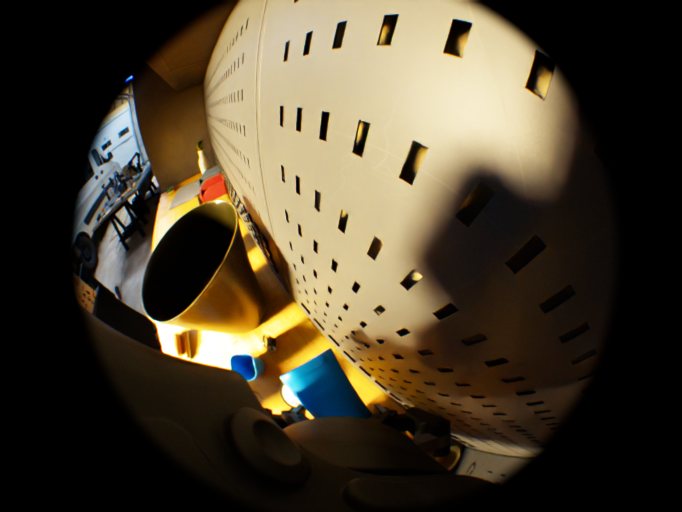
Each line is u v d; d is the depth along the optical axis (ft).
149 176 3.940
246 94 0.336
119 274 2.420
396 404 1.041
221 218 0.968
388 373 0.640
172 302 0.619
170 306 0.580
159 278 0.554
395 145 0.166
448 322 0.236
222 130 0.850
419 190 0.177
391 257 0.270
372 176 0.216
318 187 0.321
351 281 0.419
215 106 0.804
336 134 0.216
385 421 0.231
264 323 1.331
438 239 0.190
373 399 1.065
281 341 1.269
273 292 1.544
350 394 0.386
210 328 0.688
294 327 1.378
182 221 0.739
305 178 0.338
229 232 1.059
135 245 3.615
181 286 0.771
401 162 0.174
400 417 0.277
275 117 0.297
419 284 0.251
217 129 1.045
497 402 0.189
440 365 0.309
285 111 0.262
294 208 0.456
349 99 0.165
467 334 0.212
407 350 0.390
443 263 0.199
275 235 0.784
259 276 1.615
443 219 0.172
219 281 0.619
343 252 0.376
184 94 1.140
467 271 0.175
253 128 0.413
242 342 1.160
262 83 0.254
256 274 1.620
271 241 0.942
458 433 0.495
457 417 0.385
